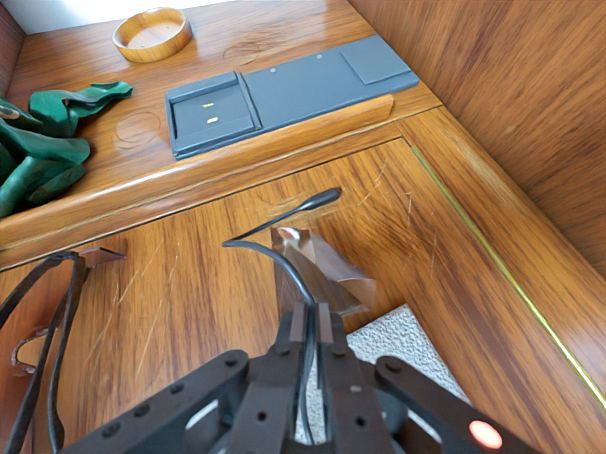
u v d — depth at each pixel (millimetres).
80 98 294
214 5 422
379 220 220
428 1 254
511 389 160
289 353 82
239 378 75
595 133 165
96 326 201
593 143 168
